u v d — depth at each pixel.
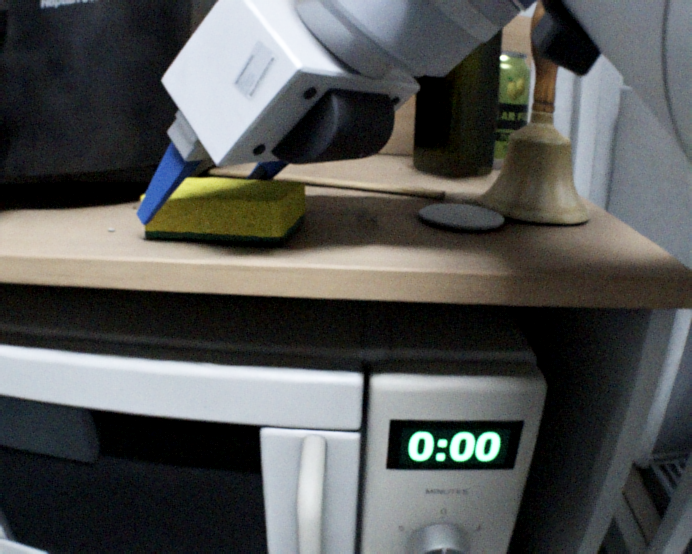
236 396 0.329
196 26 0.405
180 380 0.327
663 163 0.498
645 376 0.312
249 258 0.281
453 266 0.278
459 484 0.345
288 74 0.211
